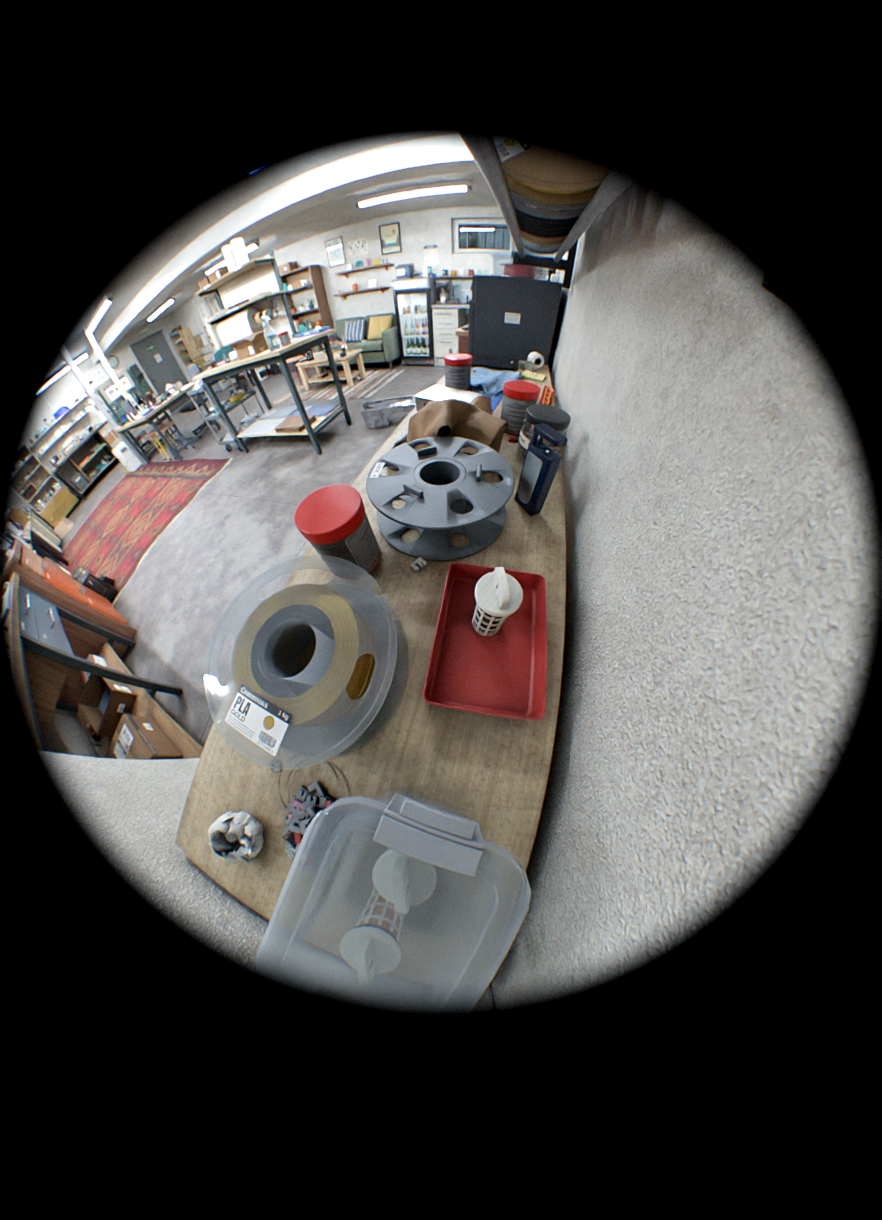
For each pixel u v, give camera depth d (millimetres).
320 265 2369
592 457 334
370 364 3577
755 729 55
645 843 80
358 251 2189
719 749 69
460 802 178
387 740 208
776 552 64
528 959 81
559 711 267
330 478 1763
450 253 2132
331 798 175
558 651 248
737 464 88
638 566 184
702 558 114
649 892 56
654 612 152
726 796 54
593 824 129
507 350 851
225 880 115
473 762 196
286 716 163
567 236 243
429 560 315
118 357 2190
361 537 257
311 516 232
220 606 1205
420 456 330
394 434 492
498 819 168
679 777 84
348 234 1951
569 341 564
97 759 148
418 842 86
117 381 1559
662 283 123
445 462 323
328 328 1468
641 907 53
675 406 143
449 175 834
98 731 496
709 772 68
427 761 198
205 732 843
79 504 2399
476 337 836
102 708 609
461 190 1018
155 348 2917
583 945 60
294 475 1823
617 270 212
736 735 63
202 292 975
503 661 243
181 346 3411
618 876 81
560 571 301
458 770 193
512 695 225
